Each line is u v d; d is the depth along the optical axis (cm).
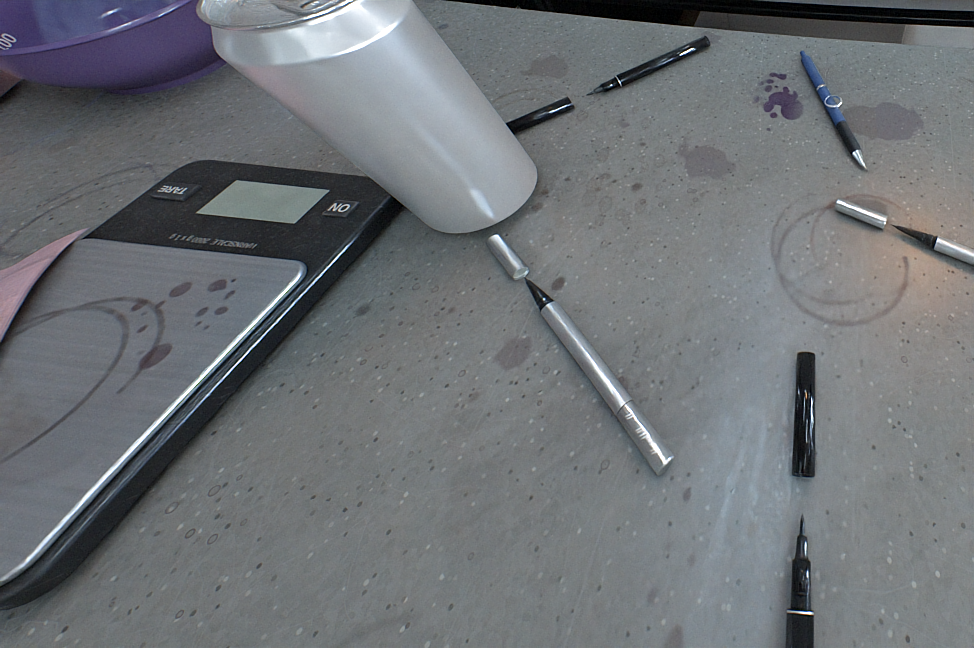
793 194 33.5
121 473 23.6
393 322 28.9
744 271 29.9
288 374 27.4
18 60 36.4
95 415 24.7
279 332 27.9
